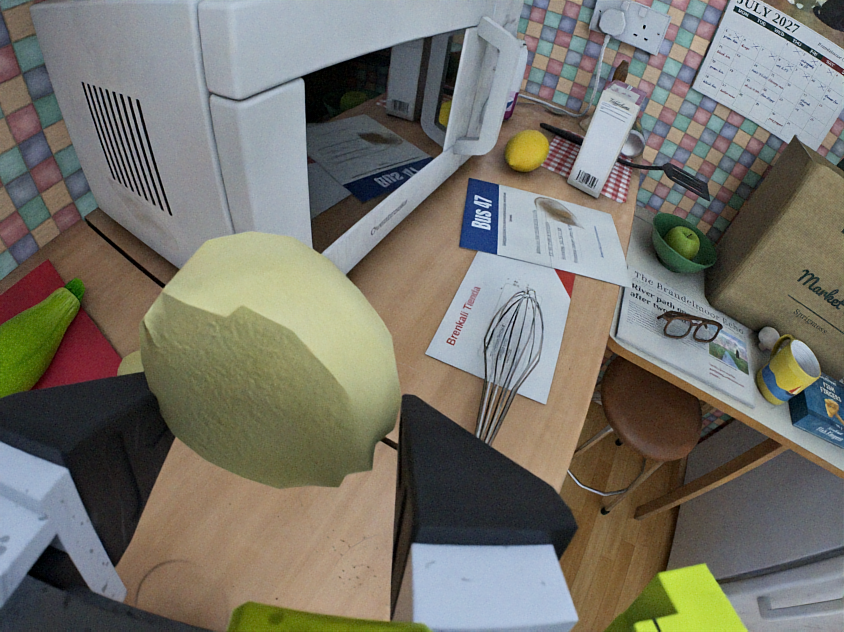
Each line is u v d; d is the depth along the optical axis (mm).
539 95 819
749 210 605
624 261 459
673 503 924
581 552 1010
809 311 534
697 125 674
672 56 615
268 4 143
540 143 523
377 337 83
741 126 620
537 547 54
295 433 79
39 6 192
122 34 168
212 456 87
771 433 499
